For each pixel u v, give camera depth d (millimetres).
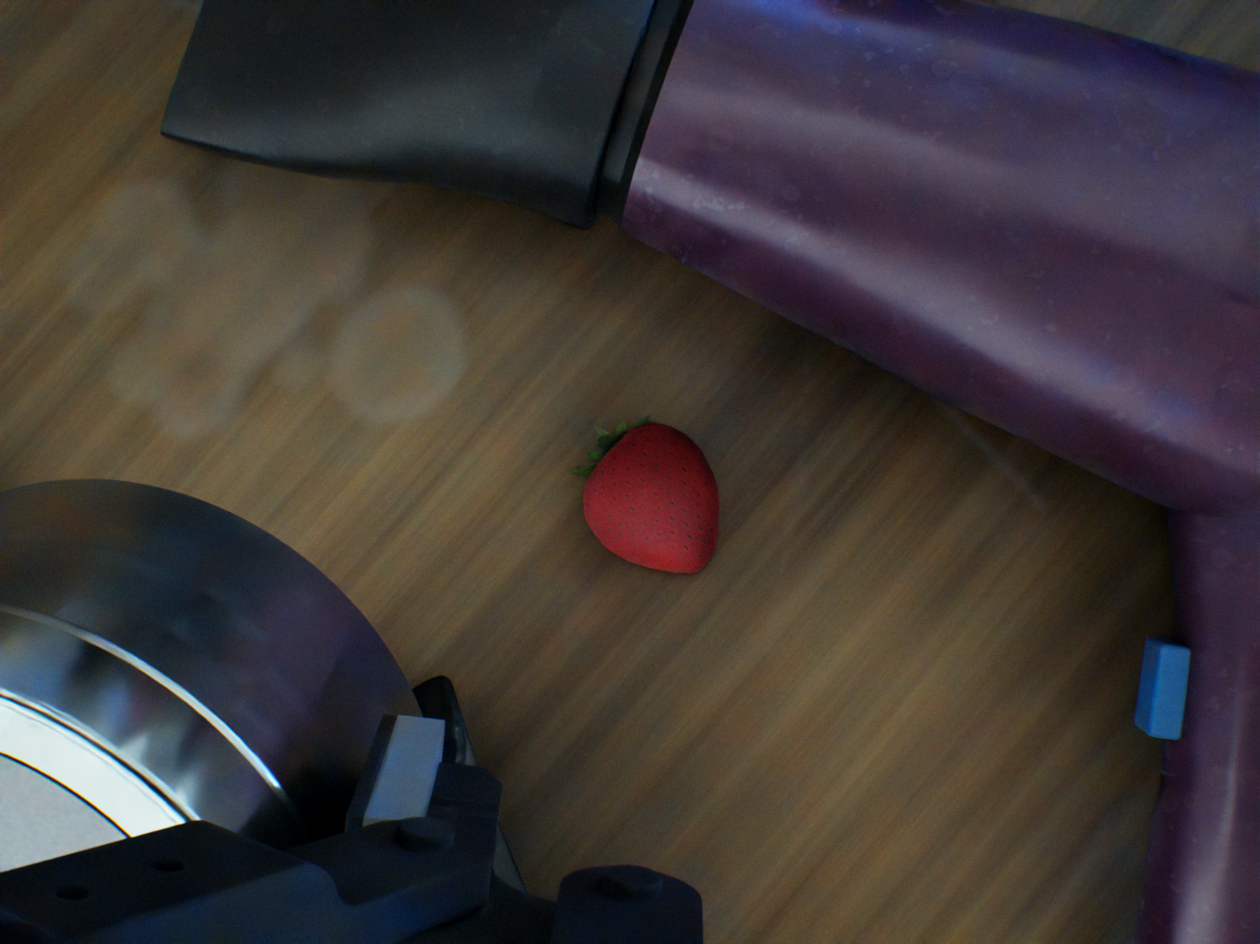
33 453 353
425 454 356
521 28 304
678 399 359
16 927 124
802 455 359
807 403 360
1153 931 325
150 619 200
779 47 302
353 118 318
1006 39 305
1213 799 319
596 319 359
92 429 354
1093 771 356
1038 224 295
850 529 358
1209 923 318
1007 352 305
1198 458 306
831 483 358
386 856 164
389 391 357
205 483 353
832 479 359
